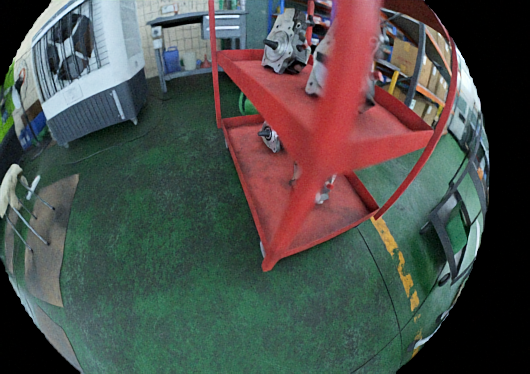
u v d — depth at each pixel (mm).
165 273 505
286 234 225
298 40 436
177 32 1895
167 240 592
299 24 373
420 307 249
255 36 2201
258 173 653
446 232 315
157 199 722
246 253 565
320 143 120
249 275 511
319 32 2239
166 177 812
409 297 322
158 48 1235
